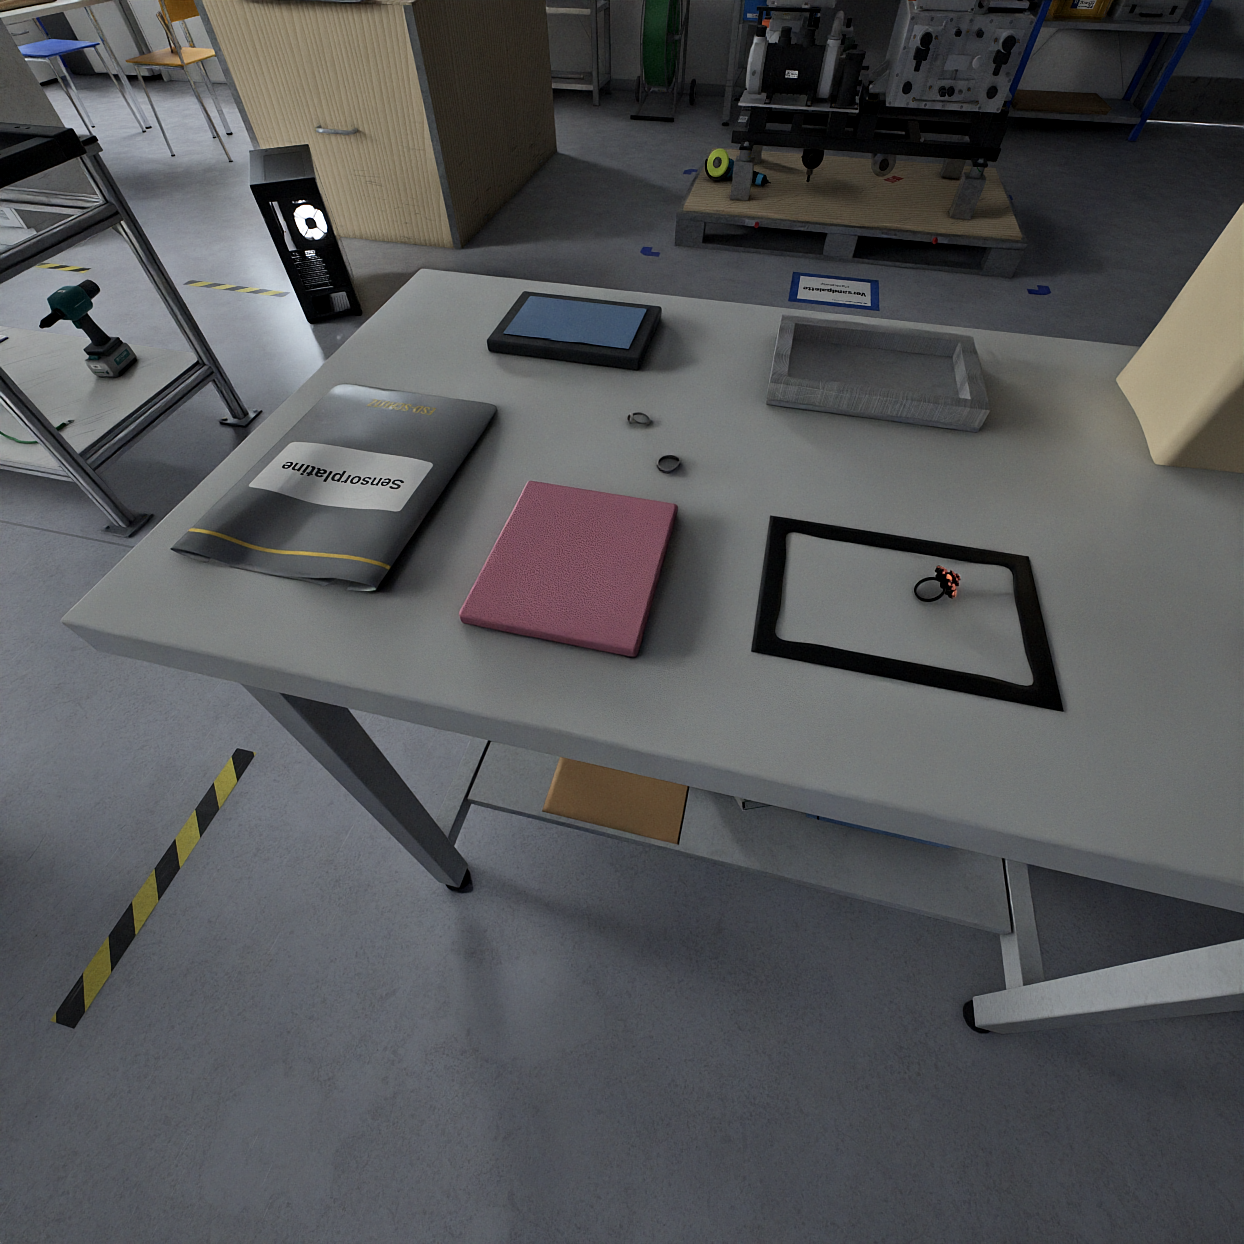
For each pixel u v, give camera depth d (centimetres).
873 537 47.5
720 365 63.2
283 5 238.4
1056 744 36.7
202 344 189.0
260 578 45.1
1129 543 47.1
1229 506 49.7
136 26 482.3
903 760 36.1
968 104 243.9
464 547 47.0
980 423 55.1
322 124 268.3
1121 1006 70.1
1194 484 51.4
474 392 60.2
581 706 38.4
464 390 60.4
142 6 466.4
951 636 41.7
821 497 50.5
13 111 274.8
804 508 49.7
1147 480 51.7
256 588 44.5
